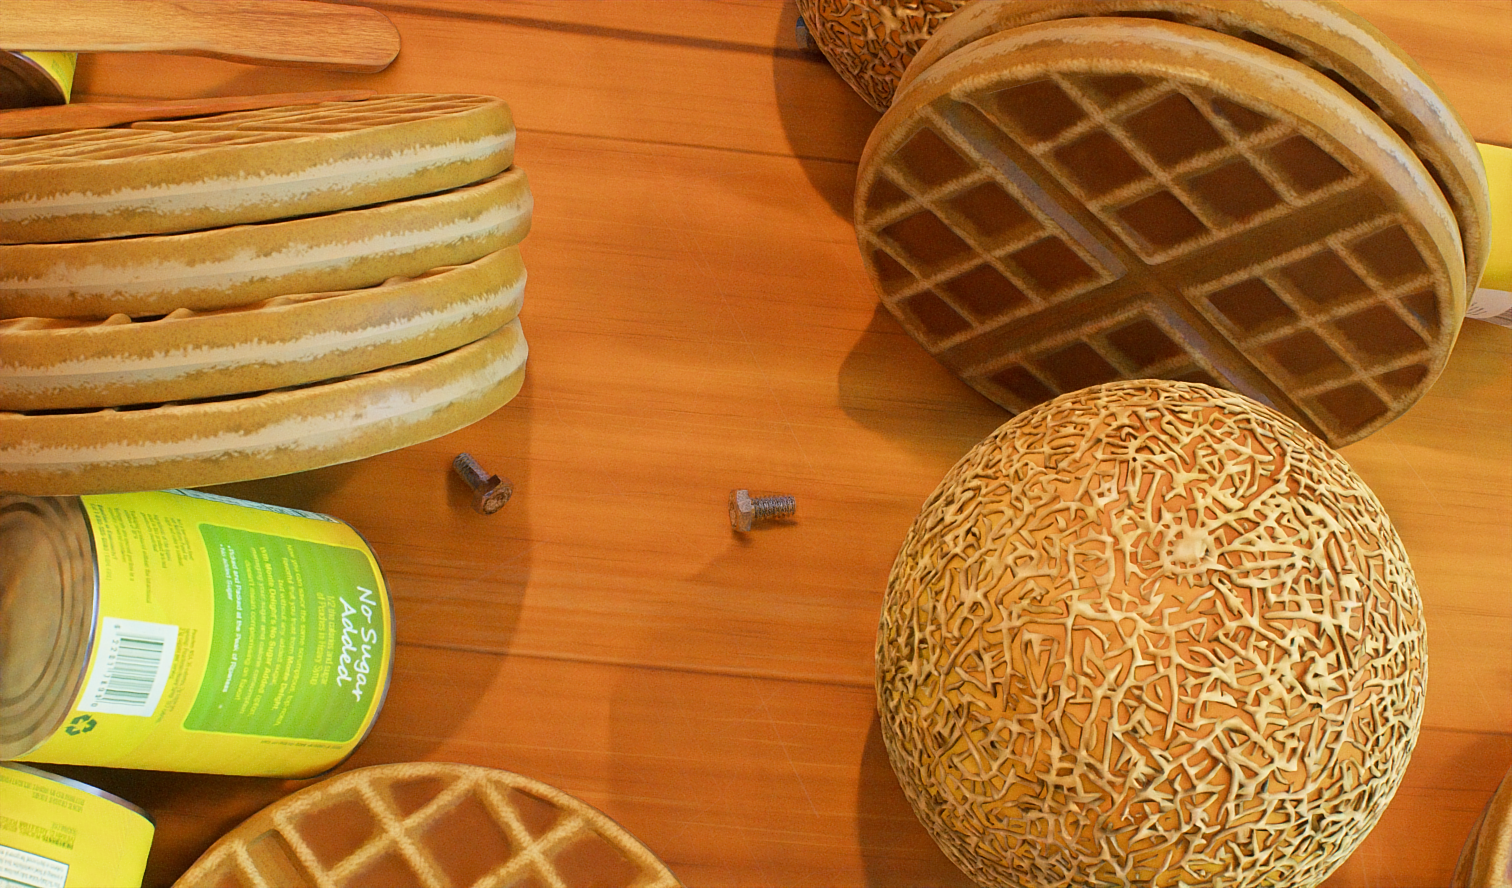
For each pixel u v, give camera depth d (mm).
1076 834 485
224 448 467
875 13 598
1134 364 603
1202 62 497
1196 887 489
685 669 608
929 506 538
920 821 551
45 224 488
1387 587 496
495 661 603
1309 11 500
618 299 651
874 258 599
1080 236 563
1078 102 516
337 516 616
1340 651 480
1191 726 472
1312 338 565
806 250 664
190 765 523
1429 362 554
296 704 528
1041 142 534
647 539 622
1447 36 722
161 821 576
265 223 507
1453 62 718
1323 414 591
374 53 665
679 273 657
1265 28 499
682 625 613
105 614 475
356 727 548
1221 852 481
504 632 607
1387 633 490
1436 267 521
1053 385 622
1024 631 486
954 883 590
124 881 523
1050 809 486
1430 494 651
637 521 624
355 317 483
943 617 503
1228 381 592
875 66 615
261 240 487
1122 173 536
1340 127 497
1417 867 603
